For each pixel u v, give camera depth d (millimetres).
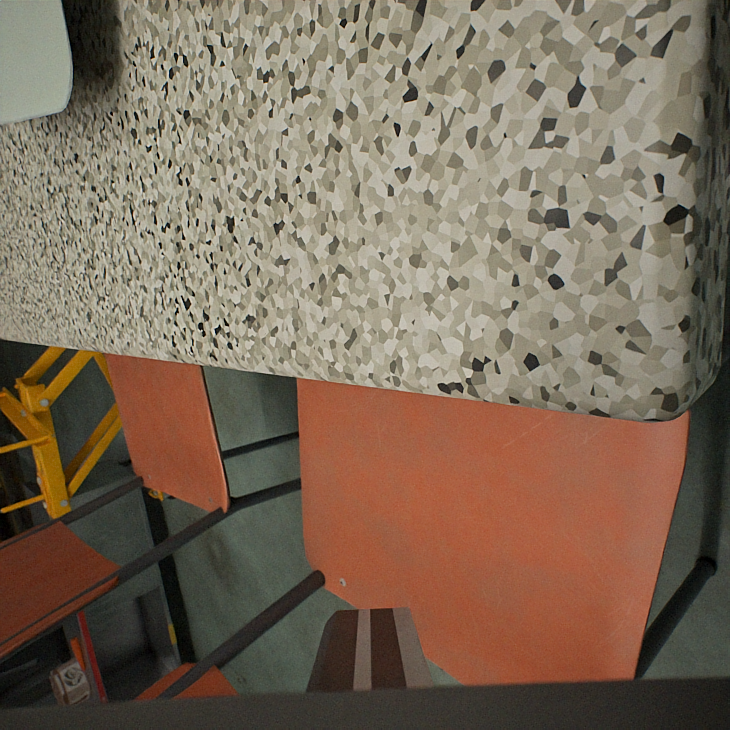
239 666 2172
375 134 93
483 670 517
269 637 1896
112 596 2154
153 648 2611
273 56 106
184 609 2489
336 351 115
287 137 109
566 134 71
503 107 76
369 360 109
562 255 75
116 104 159
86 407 2812
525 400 86
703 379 76
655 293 68
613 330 73
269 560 1747
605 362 74
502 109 76
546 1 68
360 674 61
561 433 395
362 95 93
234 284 138
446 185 86
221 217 134
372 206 98
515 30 72
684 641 823
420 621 568
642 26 62
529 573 449
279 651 1866
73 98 180
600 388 76
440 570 527
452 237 87
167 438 948
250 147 119
